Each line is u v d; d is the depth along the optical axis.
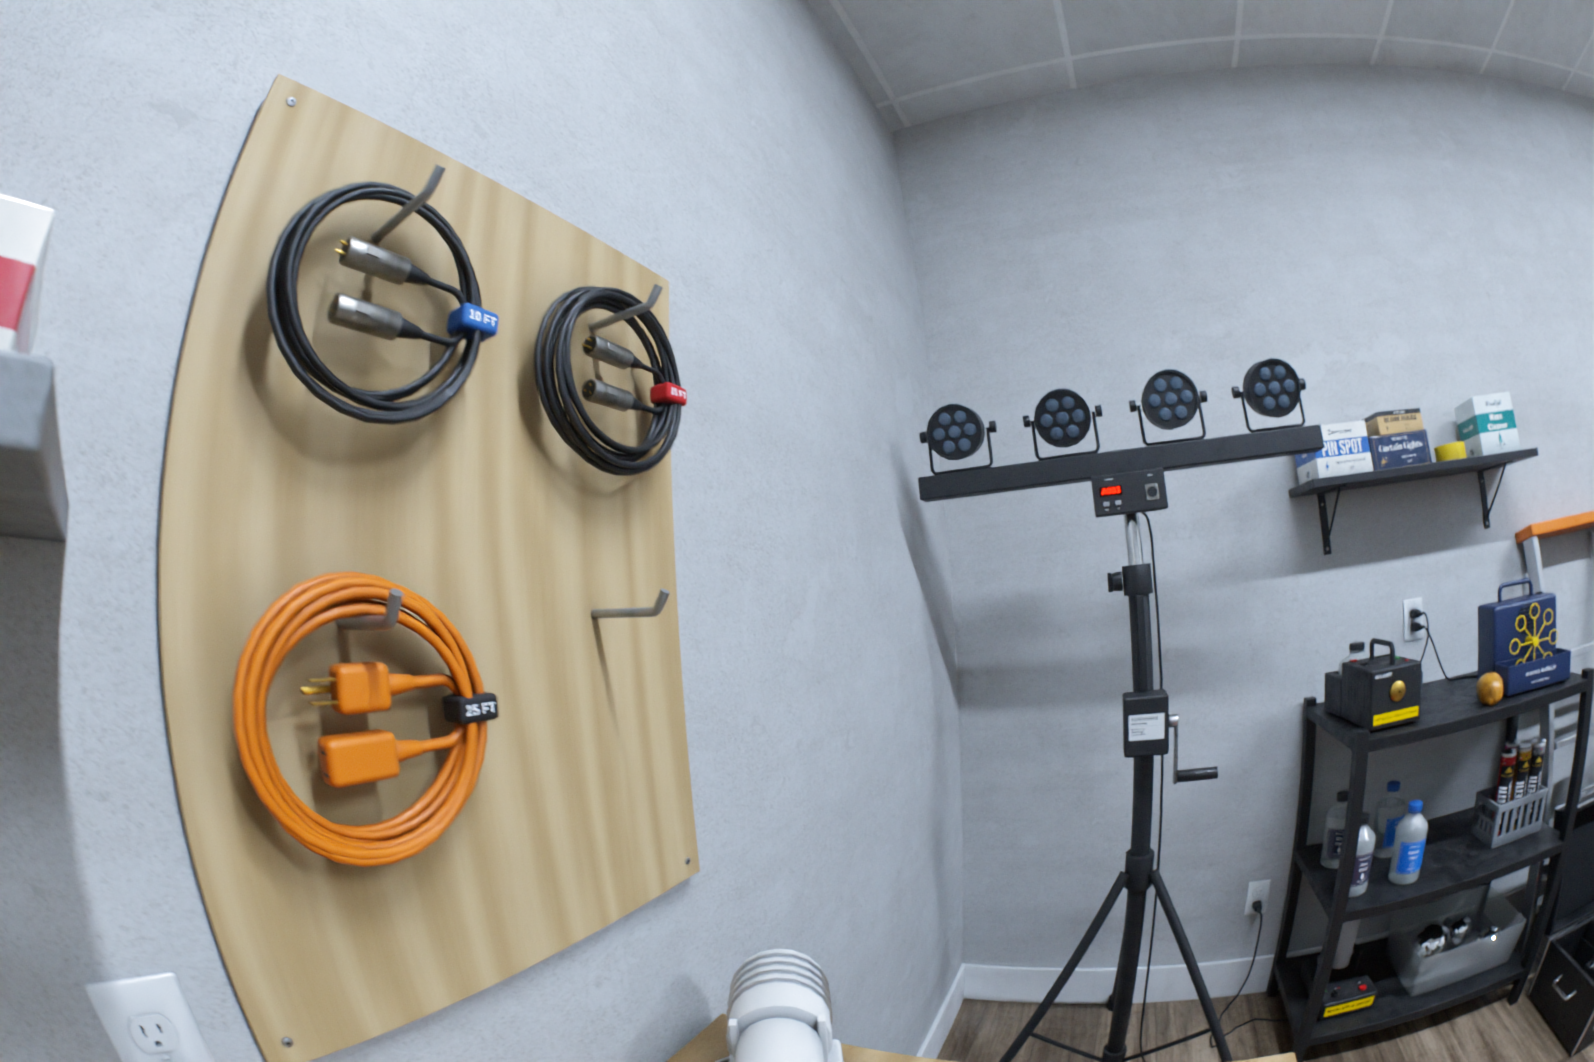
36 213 0.073
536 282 0.492
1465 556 1.068
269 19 0.246
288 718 0.272
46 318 0.150
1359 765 0.891
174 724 0.206
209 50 0.210
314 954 0.239
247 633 0.258
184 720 0.212
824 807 0.909
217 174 0.244
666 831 0.558
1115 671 1.549
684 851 0.576
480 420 0.433
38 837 0.114
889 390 1.452
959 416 1.288
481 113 0.452
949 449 1.307
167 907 0.176
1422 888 0.756
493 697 0.367
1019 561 1.700
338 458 0.325
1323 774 1.228
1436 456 1.063
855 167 1.483
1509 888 0.777
